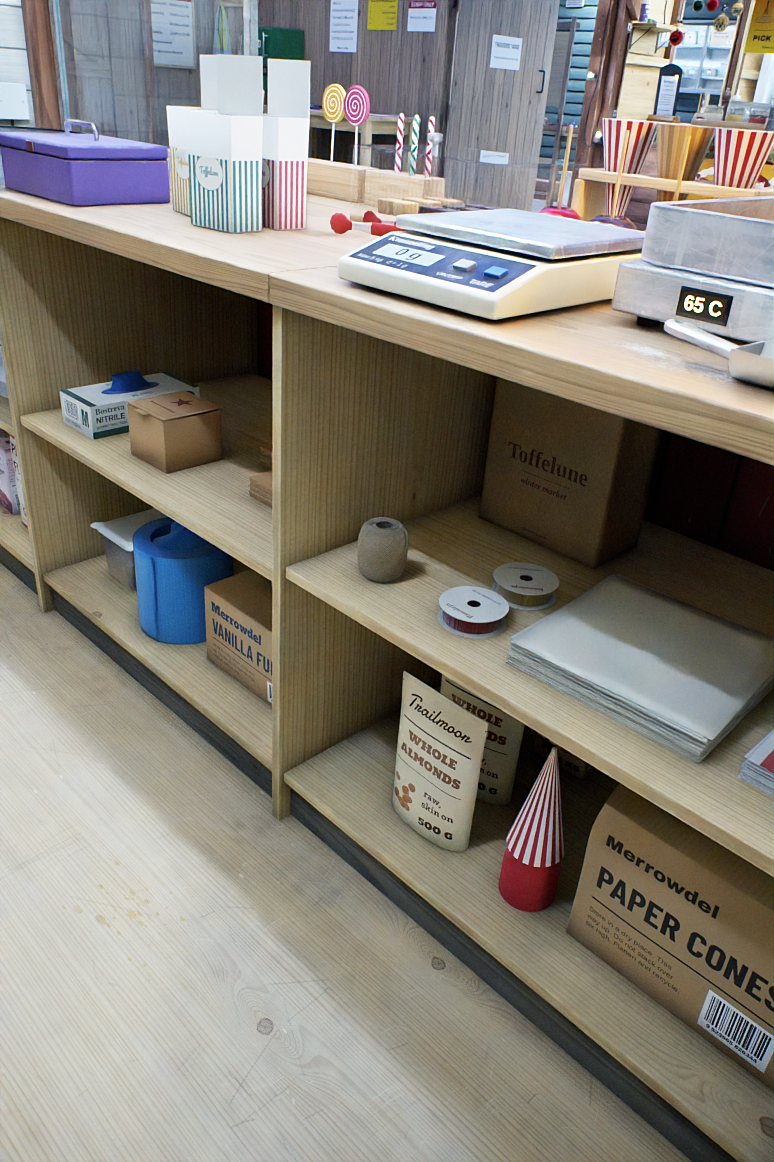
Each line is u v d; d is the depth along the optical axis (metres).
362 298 0.933
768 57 6.231
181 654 1.696
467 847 1.306
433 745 1.259
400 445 1.311
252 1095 1.068
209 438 1.581
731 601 1.234
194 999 1.173
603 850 1.088
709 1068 1.031
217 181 1.242
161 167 1.472
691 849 1.007
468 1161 1.018
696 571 1.308
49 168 1.414
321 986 1.202
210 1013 1.157
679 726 0.925
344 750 1.482
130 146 1.425
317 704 1.416
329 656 1.389
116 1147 1.006
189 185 1.284
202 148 1.240
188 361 1.981
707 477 1.378
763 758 0.896
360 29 6.460
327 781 1.414
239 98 1.240
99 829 1.424
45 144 1.400
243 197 1.248
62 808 1.459
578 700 1.006
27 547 2.030
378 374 1.219
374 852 1.300
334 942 1.265
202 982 1.196
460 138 6.356
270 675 1.535
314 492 1.221
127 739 1.619
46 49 2.354
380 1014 1.172
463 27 5.975
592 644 1.053
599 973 1.134
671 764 0.919
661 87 5.141
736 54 6.162
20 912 1.276
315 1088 1.080
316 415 1.167
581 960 1.150
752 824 0.849
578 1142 1.044
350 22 6.500
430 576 1.241
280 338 1.077
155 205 1.471
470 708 1.358
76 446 1.632
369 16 6.361
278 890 1.340
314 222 1.416
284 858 1.396
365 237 1.311
